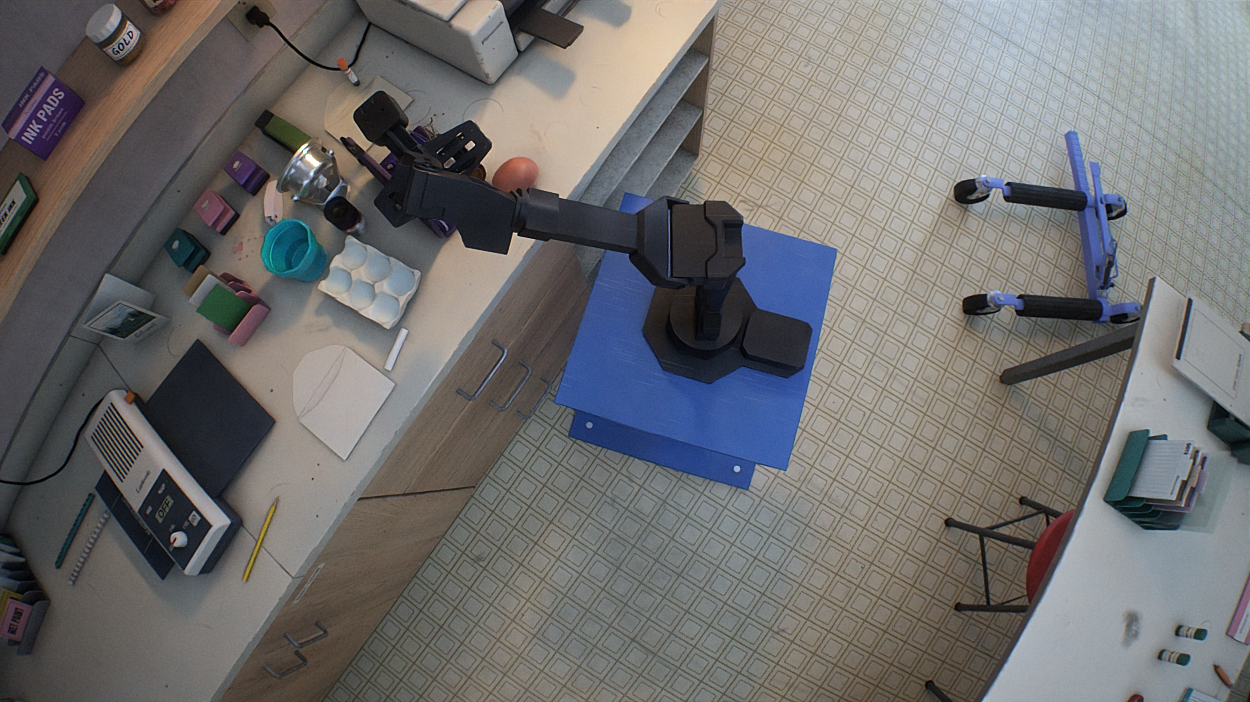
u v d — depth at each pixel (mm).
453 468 1297
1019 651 775
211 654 757
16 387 823
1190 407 879
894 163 1947
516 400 1457
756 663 1439
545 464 1698
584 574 1575
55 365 888
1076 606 786
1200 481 691
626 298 1128
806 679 1405
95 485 872
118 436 827
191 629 773
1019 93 2010
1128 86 1988
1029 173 1891
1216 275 1667
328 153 976
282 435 892
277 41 1072
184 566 744
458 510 1541
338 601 1072
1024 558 1447
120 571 810
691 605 1519
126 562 817
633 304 1123
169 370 946
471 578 1589
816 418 1679
